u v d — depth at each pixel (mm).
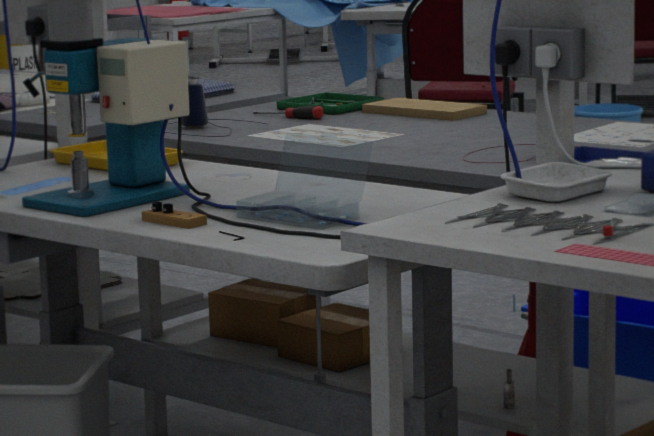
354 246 2307
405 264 2358
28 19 3587
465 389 3448
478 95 6683
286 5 7864
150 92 2947
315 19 7878
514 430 3229
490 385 3470
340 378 3549
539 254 2138
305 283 2521
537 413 2923
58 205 2956
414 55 6655
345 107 4004
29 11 3580
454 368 3598
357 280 2525
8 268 4639
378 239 2275
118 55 2912
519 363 3622
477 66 2861
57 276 3491
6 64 10210
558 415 2894
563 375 2889
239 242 2676
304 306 3848
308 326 3641
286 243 2658
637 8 8006
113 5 10943
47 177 3336
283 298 3815
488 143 3484
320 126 3793
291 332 3678
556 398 2890
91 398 3142
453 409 2895
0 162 3592
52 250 3124
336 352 3584
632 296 2019
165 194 3061
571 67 2689
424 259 2227
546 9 2747
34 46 3561
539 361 2900
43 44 2948
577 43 2692
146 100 2942
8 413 3057
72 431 3059
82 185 3000
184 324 4024
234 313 3853
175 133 3745
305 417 3114
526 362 3628
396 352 2353
